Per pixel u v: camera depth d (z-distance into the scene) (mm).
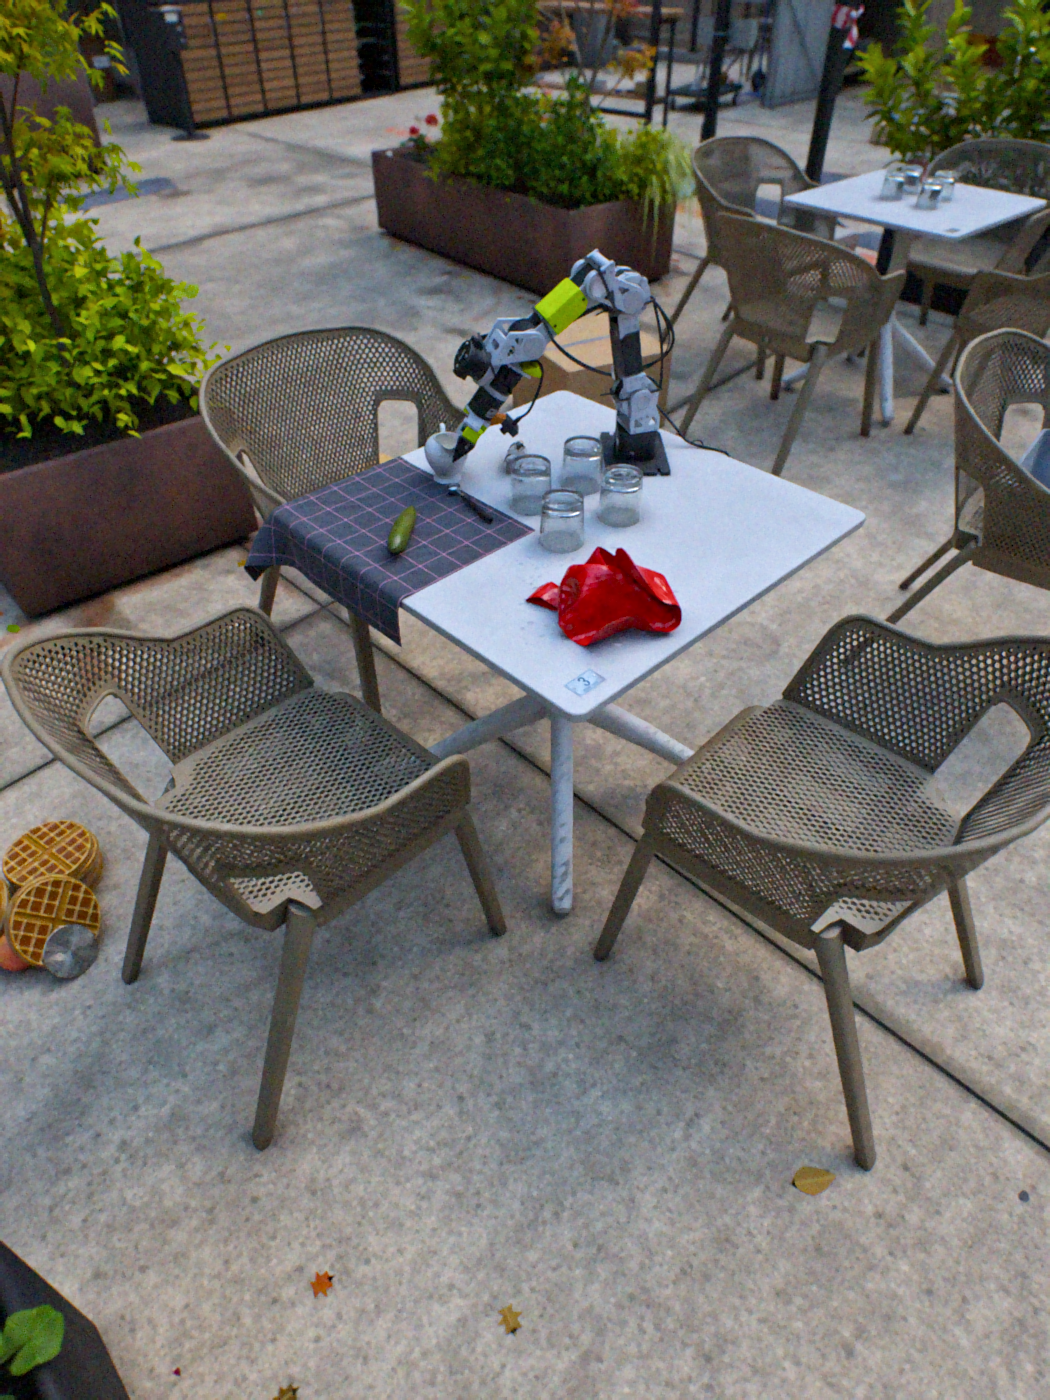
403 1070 1659
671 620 1422
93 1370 1184
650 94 6742
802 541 1624
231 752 1639
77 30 2191
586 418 2001
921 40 4196
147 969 1815
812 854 1147
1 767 2232
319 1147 1558
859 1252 1438
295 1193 1503
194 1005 1756
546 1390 1306
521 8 4273
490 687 2454
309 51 8513
